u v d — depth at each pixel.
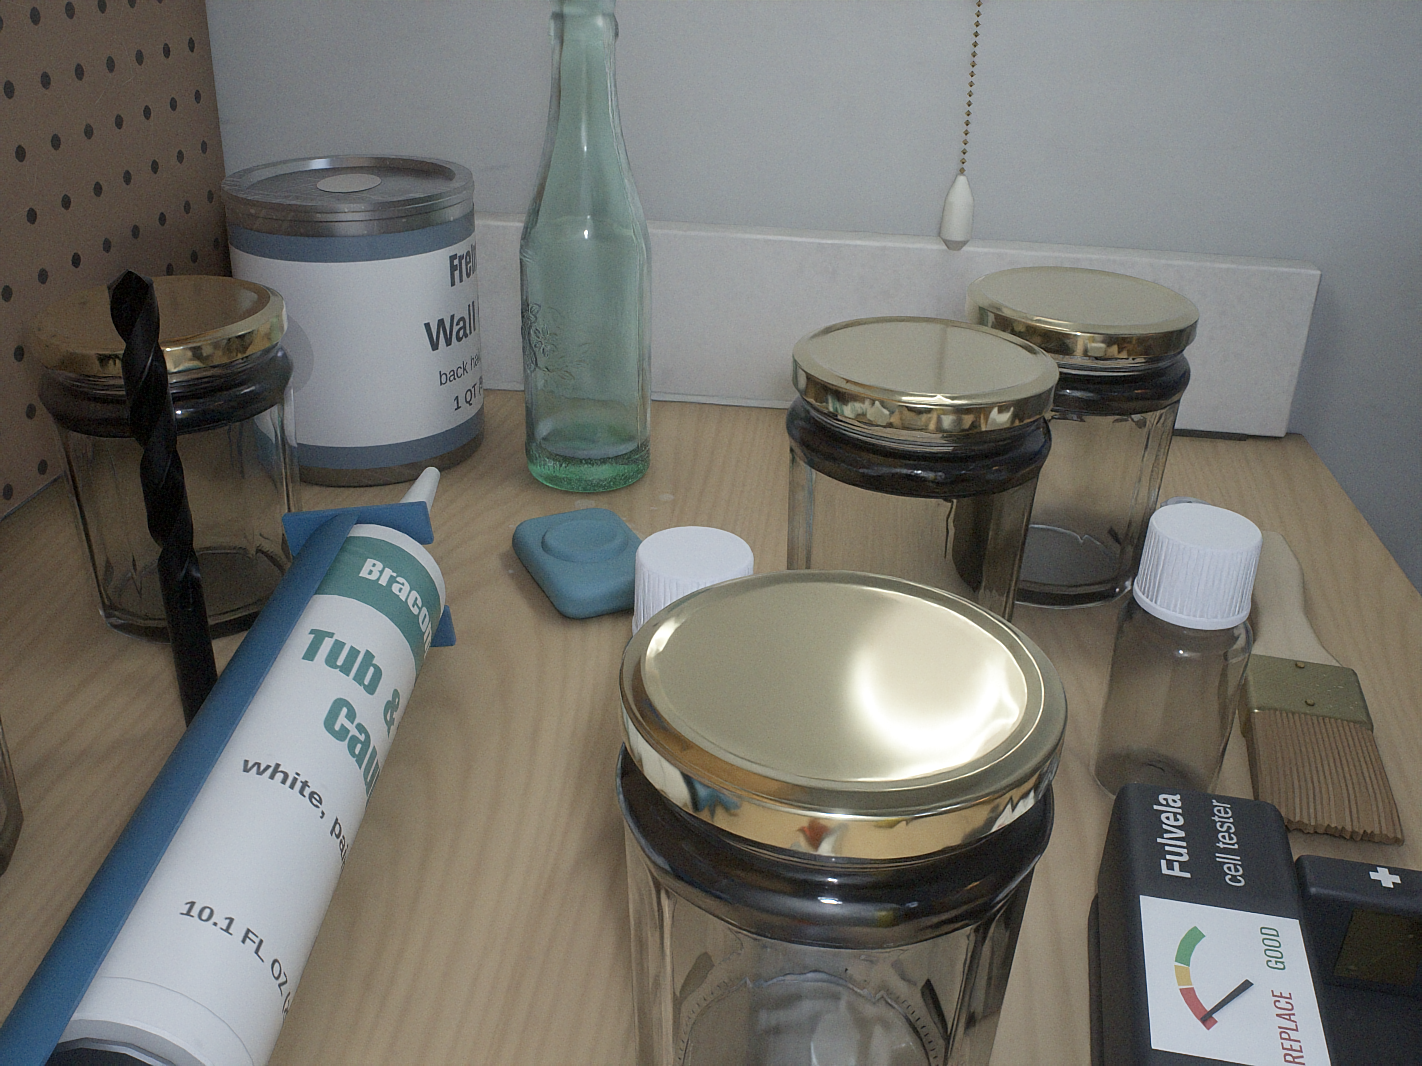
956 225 0.587
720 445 0.635
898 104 0.630
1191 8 0.593
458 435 0.599
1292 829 0.373
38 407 0.538
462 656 0.459
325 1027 0.309
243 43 0.657
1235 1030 0.250
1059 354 0.449
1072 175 0.634
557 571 0.486
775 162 0.650
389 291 0.547
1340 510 0.585
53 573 0.505
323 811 0.315
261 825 0.297
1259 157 0.618
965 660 0.252
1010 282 0.494
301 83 0.662
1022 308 0.463
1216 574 0.353
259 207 0.531
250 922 0.275
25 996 0.249
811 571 0.281
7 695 0.429
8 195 0.506
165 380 0.364
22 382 0.526
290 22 0.649
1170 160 0.624
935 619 0.266
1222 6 0.591
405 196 0.540
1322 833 0.381
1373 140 0.608
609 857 0.367
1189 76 0.607
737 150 0.650
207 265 0.673
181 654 0.397
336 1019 0.311
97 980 0.249
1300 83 0.601
